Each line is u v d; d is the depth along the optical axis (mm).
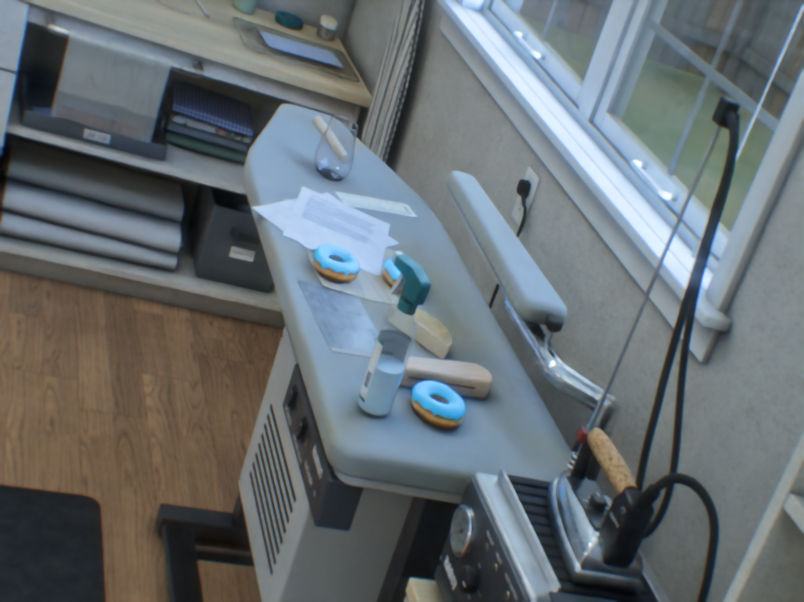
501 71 2970
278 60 3816
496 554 1760
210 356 3879
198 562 3049
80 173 3948
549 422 2239
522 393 2295
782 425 1936
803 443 1405
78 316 3785
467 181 2636
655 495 1651
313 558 2354
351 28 4306
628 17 2701
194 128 4011
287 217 2557
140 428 3421
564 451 2169
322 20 4207
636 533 1686
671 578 2132
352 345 2191
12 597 2726
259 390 3820
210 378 3771
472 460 2020
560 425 2551
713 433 2087
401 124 3698
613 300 2439
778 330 1979
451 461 1992
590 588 1718
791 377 1934
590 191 2564
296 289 2296
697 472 2110
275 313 4181
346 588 2408
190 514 3090
